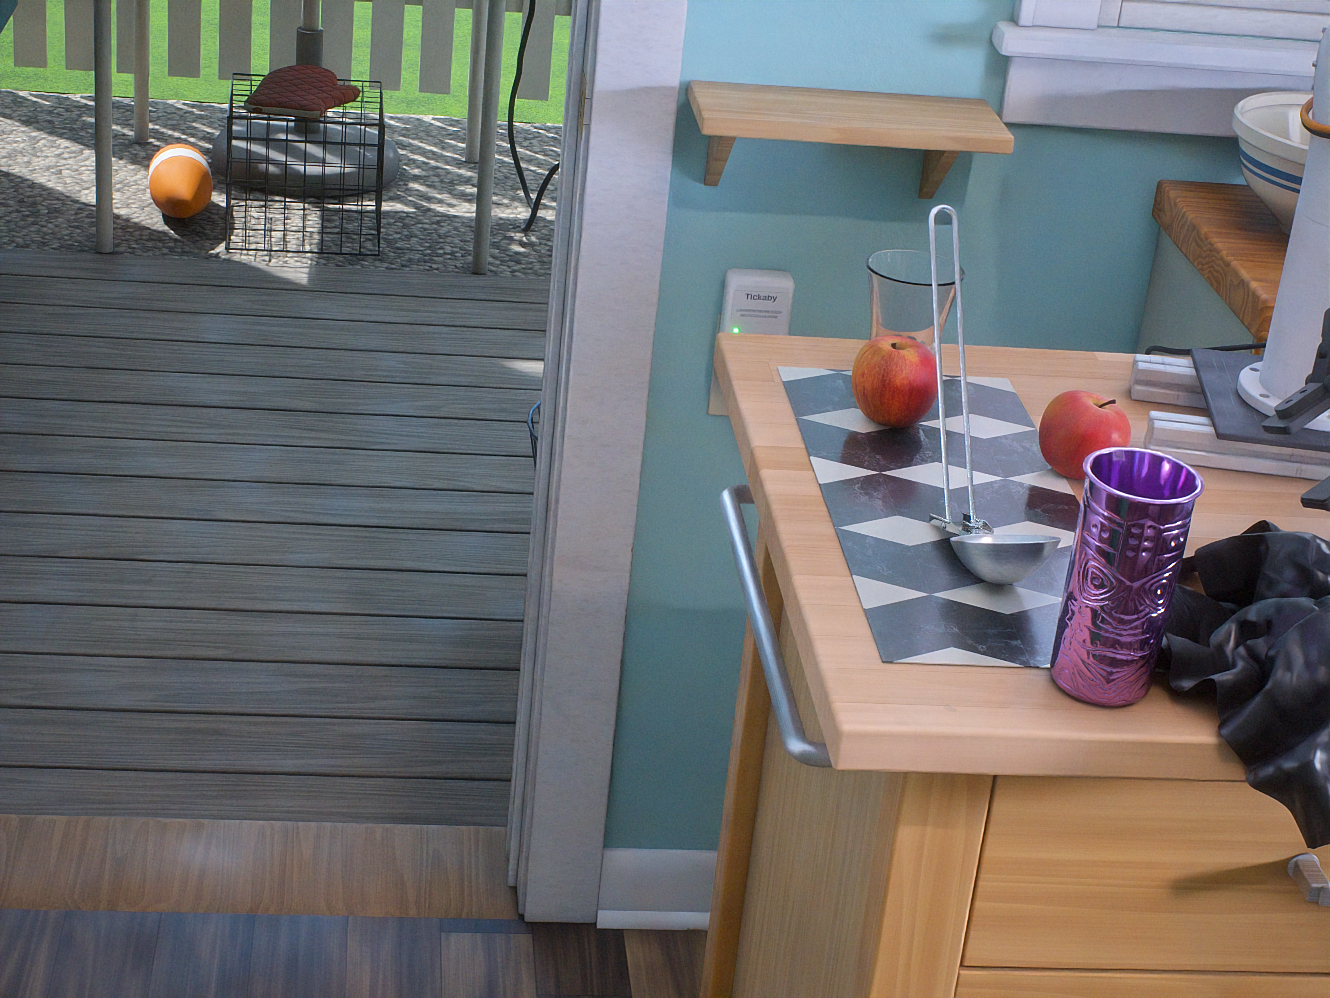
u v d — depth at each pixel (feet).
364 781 9.736
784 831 6.543
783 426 6.004
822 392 6.218
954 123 7.465
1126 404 6.357
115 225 15.403
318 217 15.928
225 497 11.962
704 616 8.518
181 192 15.195
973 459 5.918
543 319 14.583
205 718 10.057
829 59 7.659
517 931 8.910
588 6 7.661
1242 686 4.823
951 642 5.038
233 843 9.218
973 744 4.732
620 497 8.218
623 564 8.334
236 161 14.900
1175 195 7.783
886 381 5.927
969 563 5.232
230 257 15.080
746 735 6.898
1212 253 7.385
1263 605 4.935
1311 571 4.972
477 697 10.427
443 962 8.696
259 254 15.189
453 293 14.836
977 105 7.681
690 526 8.353
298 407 13.045
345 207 16.174
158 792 9.521
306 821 9.435
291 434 12.719
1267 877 5.071
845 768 4.729
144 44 16.654
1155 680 4.982
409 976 8.603
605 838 8.895
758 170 7.801
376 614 11.025
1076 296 8.109
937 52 7.684
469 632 10.947
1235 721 4.758
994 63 7.719
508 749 10.064
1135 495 4.844
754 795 6.992
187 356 13.539
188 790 9.554
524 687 8.758
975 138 7.375
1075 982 5.137
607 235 7.793
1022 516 5.642
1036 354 6.629
